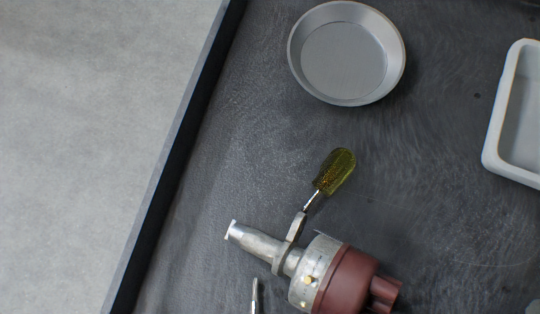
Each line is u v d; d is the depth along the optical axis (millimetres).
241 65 564
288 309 482
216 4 795
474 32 577
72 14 793
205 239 504
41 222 687
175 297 486
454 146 533
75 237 681
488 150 472
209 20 786
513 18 583
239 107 548
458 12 585
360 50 557
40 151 720
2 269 667
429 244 501
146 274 492
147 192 453
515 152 528
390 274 492
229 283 490
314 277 412
